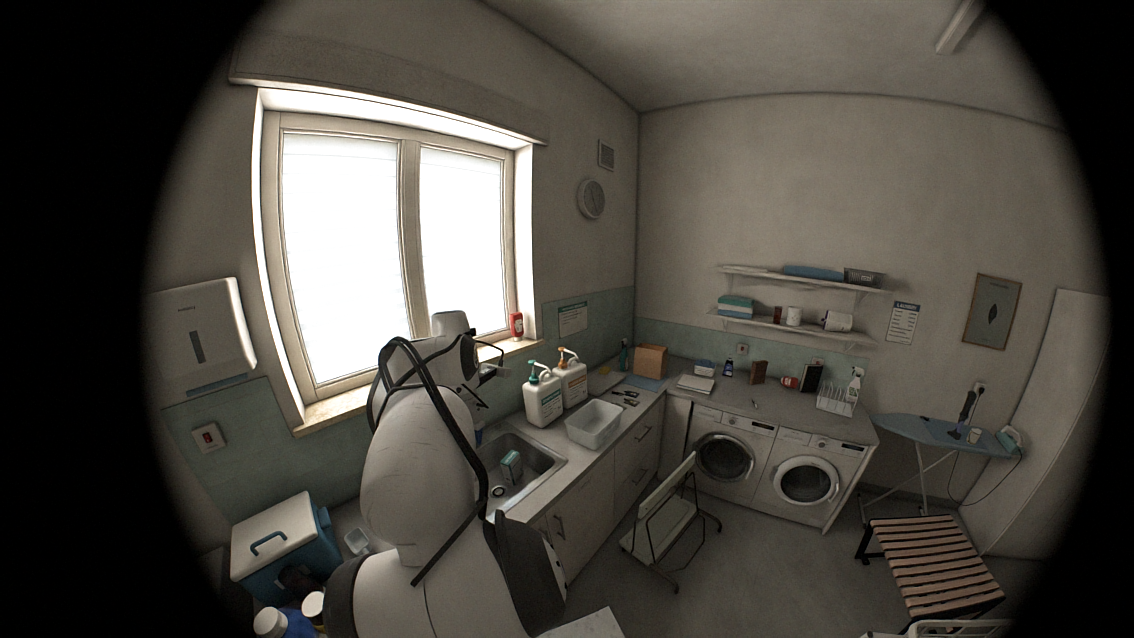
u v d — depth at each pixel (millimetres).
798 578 1150
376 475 142
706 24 927
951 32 384
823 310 1693
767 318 1845
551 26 965
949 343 1201
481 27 781
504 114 1014
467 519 167
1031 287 758
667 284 2319
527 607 141
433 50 672
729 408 1610
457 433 211
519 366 1477
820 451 1387
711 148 1826
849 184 1388
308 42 303
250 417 416
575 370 1536
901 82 875
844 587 1008
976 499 1024
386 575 121
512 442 1312
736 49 1084
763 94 1494
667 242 2225
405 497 140
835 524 1464
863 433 1220
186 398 240
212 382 293
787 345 1885
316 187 611
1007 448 784
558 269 1627
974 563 558
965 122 792
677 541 1528
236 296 354
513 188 1395
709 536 1550
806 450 1437
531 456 1251
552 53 1151
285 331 595
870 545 1218
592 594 1171
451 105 800
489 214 1333
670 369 2140
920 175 1096
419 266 1047
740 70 1274
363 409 758
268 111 360
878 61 809
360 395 813
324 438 640
